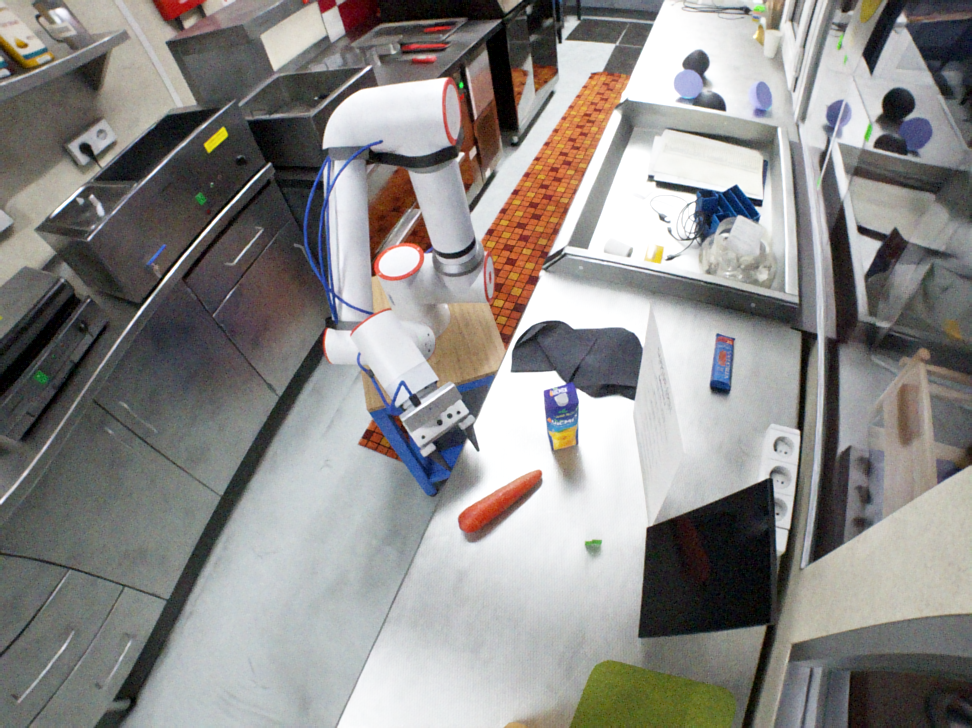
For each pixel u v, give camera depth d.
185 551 1.437
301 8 1.222
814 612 0.560
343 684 1.329
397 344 0.765
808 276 0.987
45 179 1.231
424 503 1.652
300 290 1.761
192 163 1.152
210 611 1.491
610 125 1.380
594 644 0.662
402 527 1.612
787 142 1.192
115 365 1.099
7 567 0.893
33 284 0.986
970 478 0.330
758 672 0.671
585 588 0.712
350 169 0.809
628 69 3.242
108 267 1.002
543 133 2.822
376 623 1.437
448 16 2.176
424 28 2.153
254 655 1.395
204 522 1.512
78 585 1.052
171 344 1.272
